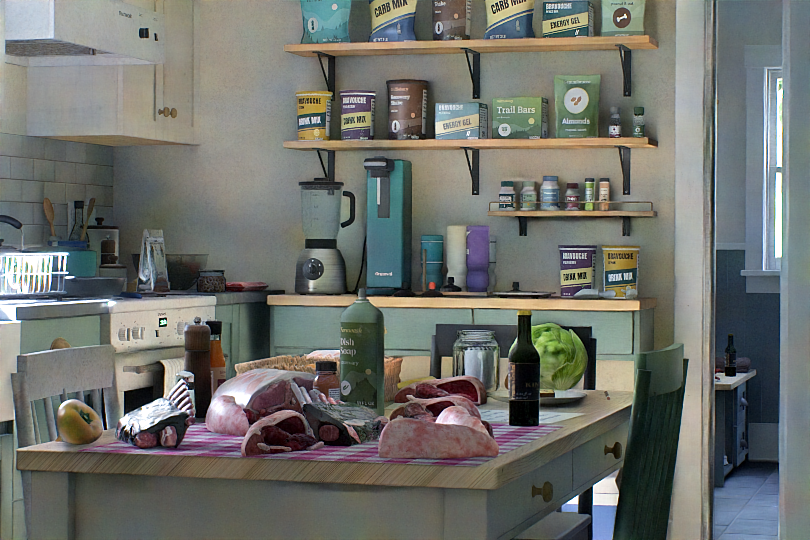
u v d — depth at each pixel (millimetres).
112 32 5558
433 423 2827
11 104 5967
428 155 6363
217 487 2870
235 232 6551
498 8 6147
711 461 6167
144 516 2903
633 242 6178
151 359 5410
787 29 1350
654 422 3423
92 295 5296
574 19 6068
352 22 6431
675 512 6129
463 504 2744
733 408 8878
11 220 5464
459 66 6331
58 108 6028
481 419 3255
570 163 6233
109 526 2919
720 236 9631
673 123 6140
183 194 6602
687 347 6115
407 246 6279
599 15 6203
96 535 2925
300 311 6128
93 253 5788
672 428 3614
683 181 6114
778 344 9551
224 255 6563
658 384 3379
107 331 5165
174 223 6612
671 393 3547
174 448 2928
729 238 9619
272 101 6511
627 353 5842
